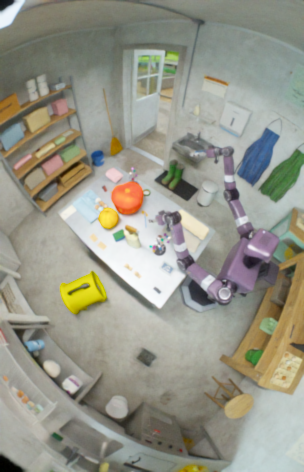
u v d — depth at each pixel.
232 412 0.802
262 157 1.559
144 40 1.035
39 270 1.742
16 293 1.358
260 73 0.887
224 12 0.313
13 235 1.869
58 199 2.288
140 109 2.543
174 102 1.706
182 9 0.379
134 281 1.057
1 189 1.380
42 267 1.770
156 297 1.028
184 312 1.814
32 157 1.511
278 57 0.632
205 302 1.653
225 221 2.490
